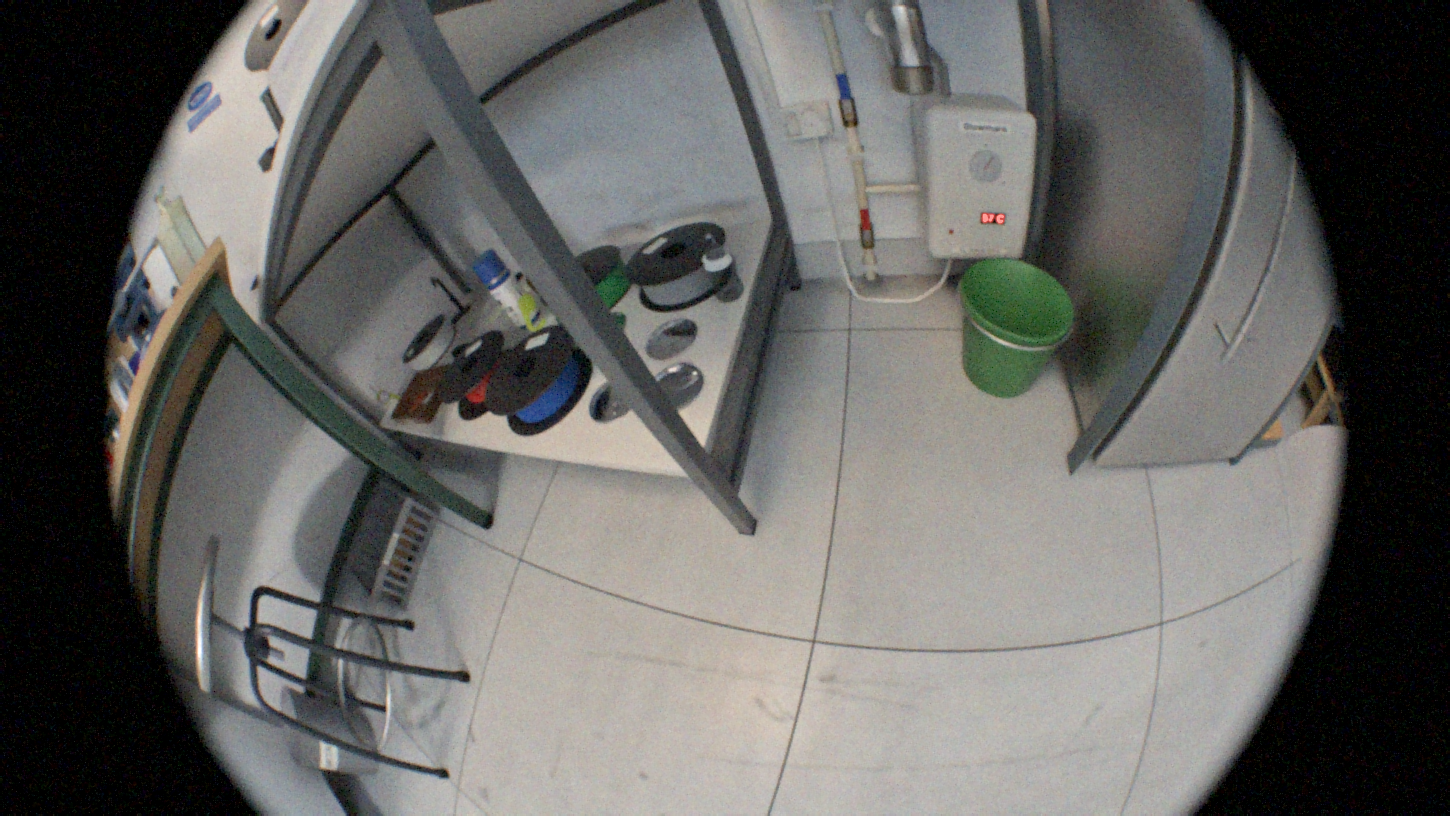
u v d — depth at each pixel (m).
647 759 0.415
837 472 0.621
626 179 0.811
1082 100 0.269
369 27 0.067
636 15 0.471
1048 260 0.558
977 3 0.303
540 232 0.205
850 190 0.720
